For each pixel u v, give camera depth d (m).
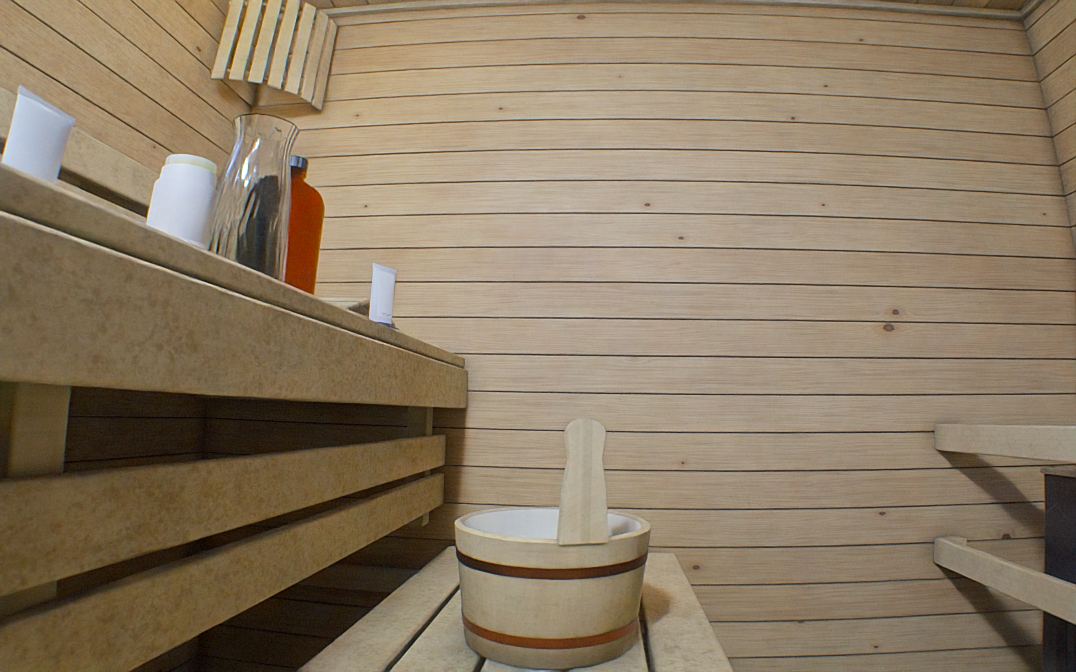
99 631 0.332
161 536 0.398
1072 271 1.199
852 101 1.300
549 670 0.571
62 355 0.278
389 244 1.312
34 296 0.260
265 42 1.233
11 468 0.301
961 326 1.198
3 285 0.243
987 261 1.217
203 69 1.198
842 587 1.128
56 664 0.299
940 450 1.142
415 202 1.325
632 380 1.228
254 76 1.215
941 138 1.271
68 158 0.832
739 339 1.227
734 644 1.124
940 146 1.268
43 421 0.324
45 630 0.294
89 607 0.327
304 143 1.372
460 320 1.272
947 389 1.179
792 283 1.239
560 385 1.236
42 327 0.265
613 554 0.596
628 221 1.284
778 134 1.297
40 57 0.803
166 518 0.405
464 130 1.348
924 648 1.092
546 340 1.253
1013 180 1.243
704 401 1.211
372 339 0.722
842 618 1.125
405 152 1.349
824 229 1.253
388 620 0.703
